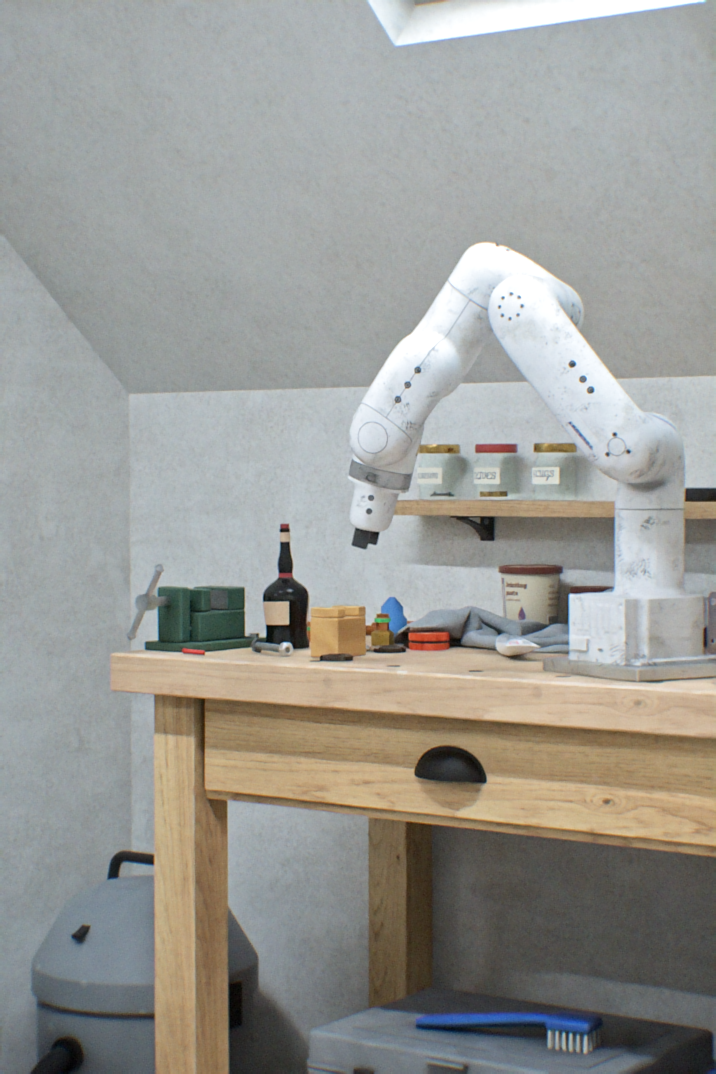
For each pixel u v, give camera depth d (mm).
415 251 3094
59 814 3595
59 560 3586
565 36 2645
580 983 3206
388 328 3267
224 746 2860
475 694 2555
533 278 2529
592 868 3189
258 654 2867
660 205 2818
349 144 2964
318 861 3492
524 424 3241
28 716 3536
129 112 3098
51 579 3573
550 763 2562
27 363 3523
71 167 3258
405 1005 3026
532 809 2578
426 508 3227
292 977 3530
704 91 2627
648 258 2909
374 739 2714
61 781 3597
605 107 2715
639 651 2519
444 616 2959
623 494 2571
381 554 3403
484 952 3306
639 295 2977
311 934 3504
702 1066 2859
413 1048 2804
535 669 2640
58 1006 3270
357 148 2964
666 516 2552
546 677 2538
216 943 2921
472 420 3296
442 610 2972
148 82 3028
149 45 2964
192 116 3049
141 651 2920
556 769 2557
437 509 3216
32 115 3193
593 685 2460
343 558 3448
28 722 3536
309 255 3199
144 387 3675
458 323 2638
